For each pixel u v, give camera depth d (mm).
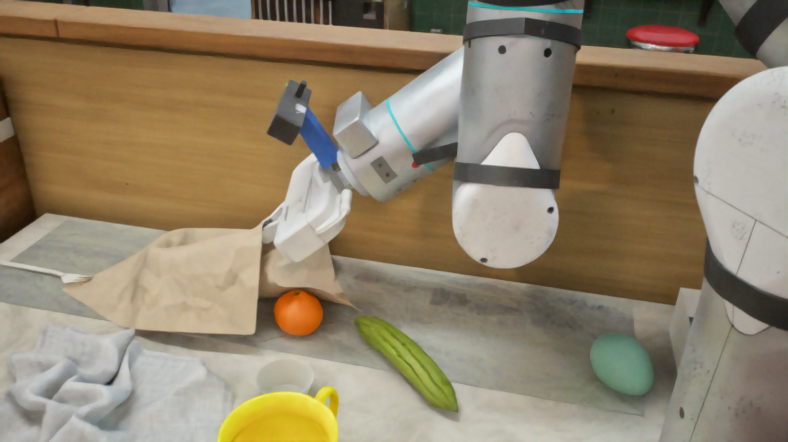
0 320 860
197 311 809
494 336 853
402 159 750
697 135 818
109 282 935
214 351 818
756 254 378
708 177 398
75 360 784
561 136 643
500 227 641
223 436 578
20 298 901
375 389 767
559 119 632
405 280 959
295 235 735
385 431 712
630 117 827
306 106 771
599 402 755
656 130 826
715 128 388
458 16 4185
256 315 880
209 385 735
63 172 1068
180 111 969
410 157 749
